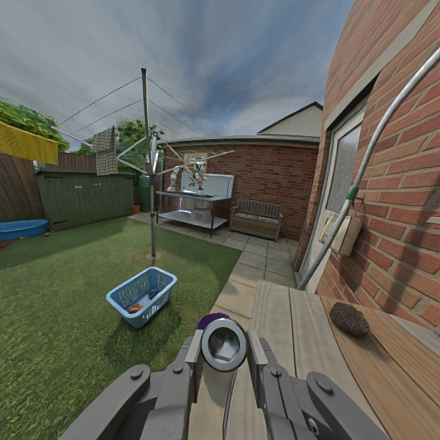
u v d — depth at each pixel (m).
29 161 2.113
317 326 0.290
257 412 0.153
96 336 0.778
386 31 0.715
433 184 0.365
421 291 0.346
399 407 0.180
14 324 0.787
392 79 0.574
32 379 0.596
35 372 0.612
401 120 0.487
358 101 0.849
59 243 1.832
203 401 0.570
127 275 1.486
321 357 0.220
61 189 2.146
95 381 0.587
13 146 1.214
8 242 1.677
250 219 3.174
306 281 0.712
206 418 0.523
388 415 0.171
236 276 1.738
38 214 2.345
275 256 2.371
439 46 0.472
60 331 0.761
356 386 0.186
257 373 0.055
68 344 0.706
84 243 1.990
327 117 1.378
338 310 0.304
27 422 0.518
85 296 1.069
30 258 1.393
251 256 2.302
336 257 0.885
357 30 1.004
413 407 0.184
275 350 0.238
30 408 0.539
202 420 0.518
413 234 0.384
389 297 0.417
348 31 1.150
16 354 0.670
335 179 1.502
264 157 3.208
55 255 1.530
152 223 1.840
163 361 0.728
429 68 0.393
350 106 0.917
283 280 1.717
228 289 1.493
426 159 0.391
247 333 0.085
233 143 3.320
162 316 1.062
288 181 3.106
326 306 0.354
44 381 0.588
